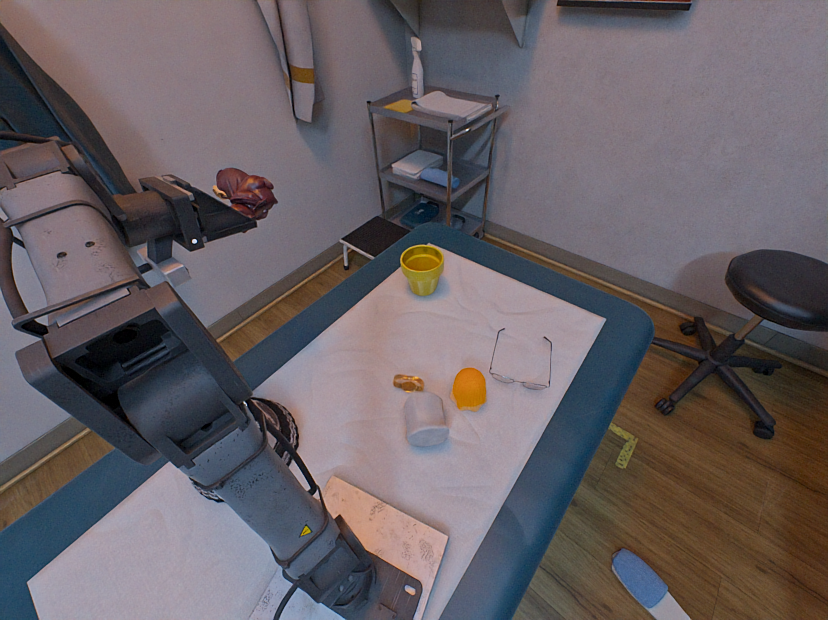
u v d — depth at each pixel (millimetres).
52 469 1355
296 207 1744
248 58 1291
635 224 1572
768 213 1249
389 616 433
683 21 1111
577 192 1661
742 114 1146
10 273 230
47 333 226
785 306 981
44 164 303
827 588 980
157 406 248
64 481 1320
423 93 1715
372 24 1605
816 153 1090
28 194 277
